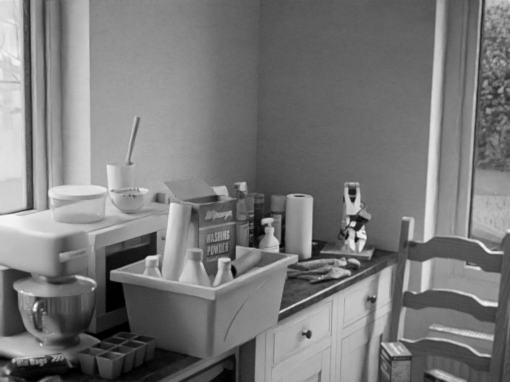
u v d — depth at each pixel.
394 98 3.887
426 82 3.807
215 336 2.771
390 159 3.933
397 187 3.934
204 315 2.745
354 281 3.631
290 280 3.566
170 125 3.747
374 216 4.007
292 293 3.409
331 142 4.064
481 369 3.667
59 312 2.687
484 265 3.655
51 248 2.679
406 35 3.824
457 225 3.955
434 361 3.860
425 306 3.778
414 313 3.972
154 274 2.869
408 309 3.984
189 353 2.809
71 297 2.689
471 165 3.904
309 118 4.104
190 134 3.858
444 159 3.931
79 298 2.703
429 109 3.816
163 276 2.962
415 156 3.874
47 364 2.636
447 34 3.856
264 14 4.149
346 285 3.581
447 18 3.838
